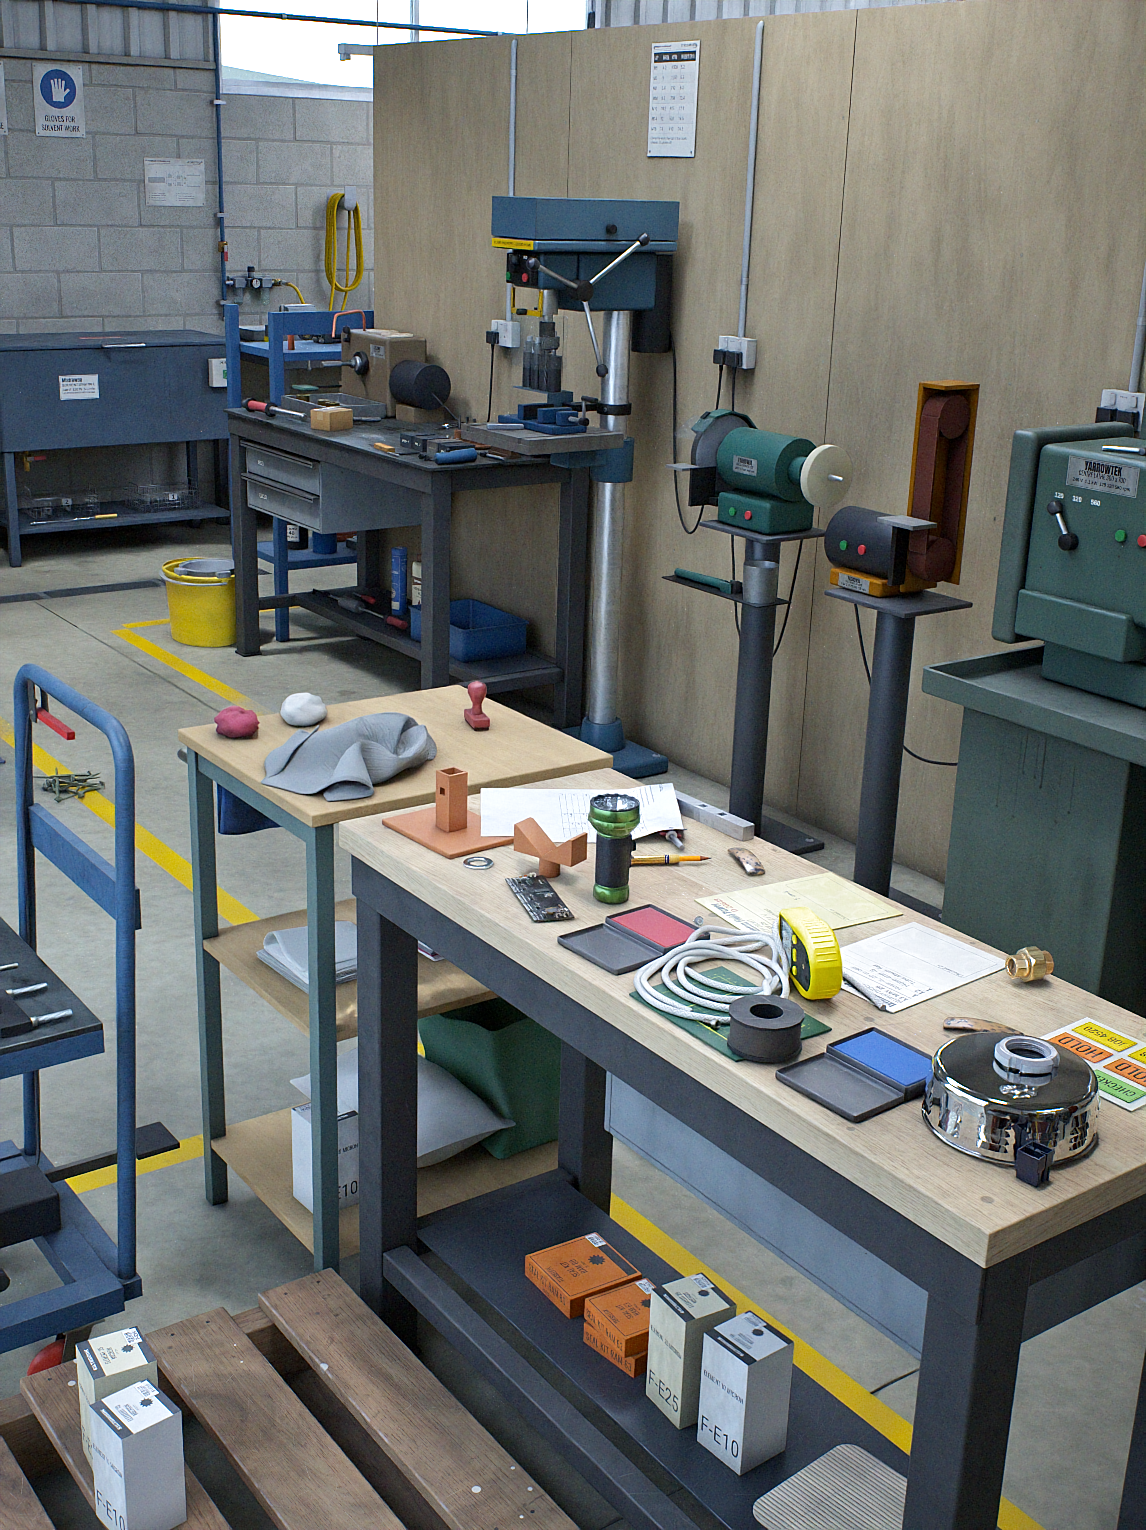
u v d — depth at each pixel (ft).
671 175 16.181
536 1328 7.858
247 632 20.846
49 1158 10.315
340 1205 9.132
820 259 14.798
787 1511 6.808
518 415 16.142
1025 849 11.084
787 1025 5.811
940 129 13.526
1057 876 10.906
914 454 12.766
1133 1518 6.323
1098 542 10.726
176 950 13.083
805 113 14.666
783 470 14.180
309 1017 8.397
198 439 26.074
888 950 6.719
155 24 25.960
